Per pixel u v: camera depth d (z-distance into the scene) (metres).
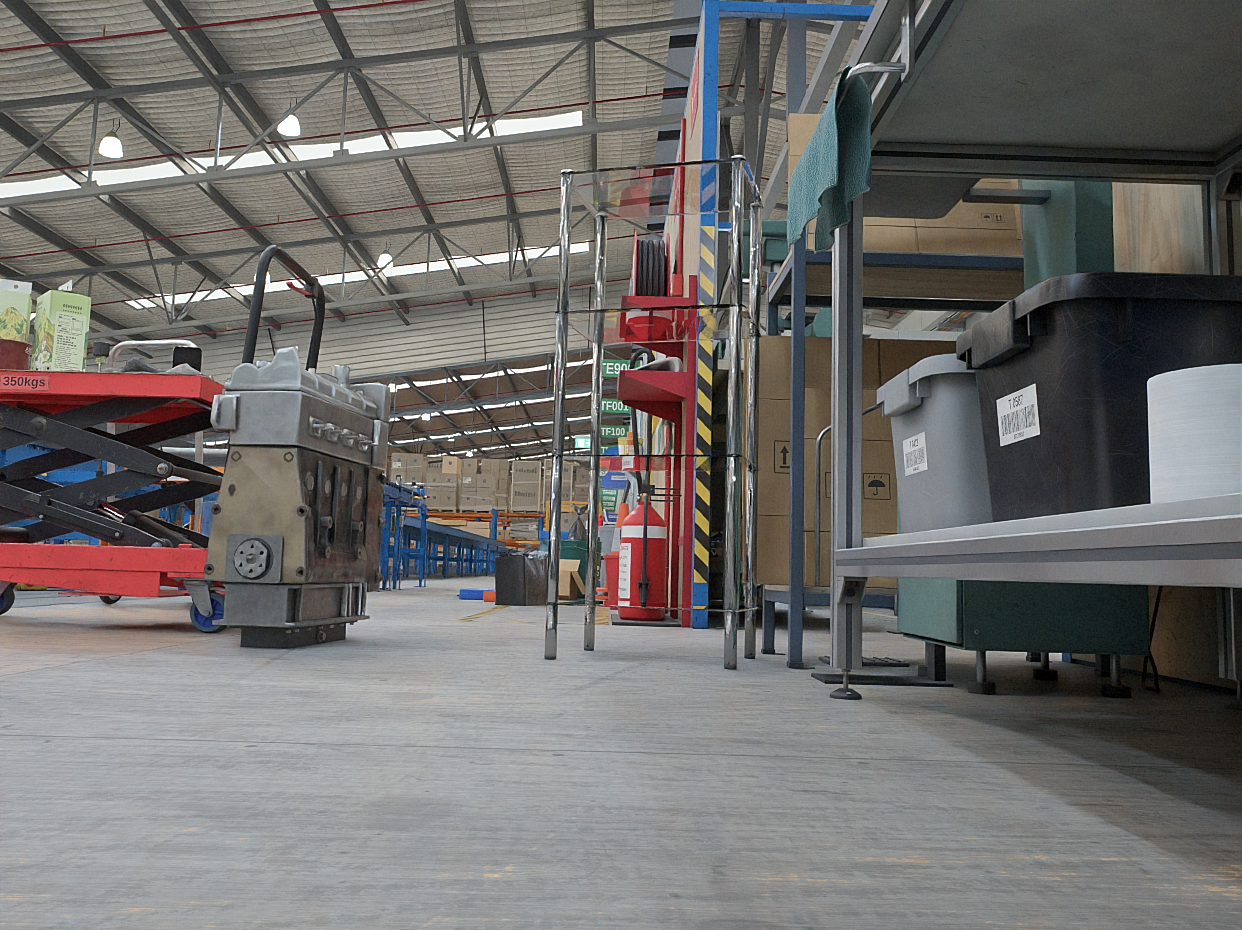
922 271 2.235
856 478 1.566
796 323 2.093
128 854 0.627
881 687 1.709
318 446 2.217
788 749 1.074
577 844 0.679
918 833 0.735
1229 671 1.551
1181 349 0.929
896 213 2.032
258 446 2.139
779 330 3.989
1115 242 2.192
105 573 2.488
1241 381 0.746
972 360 1.108
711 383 3.417
